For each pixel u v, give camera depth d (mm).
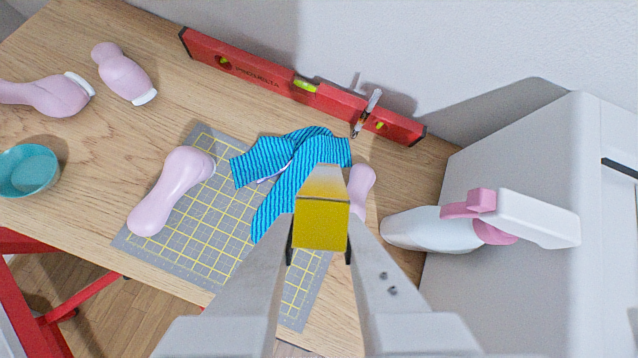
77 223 334
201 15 414
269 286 71
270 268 80
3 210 326
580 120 232
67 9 429
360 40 340
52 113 337
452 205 208
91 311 943
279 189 384
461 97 364
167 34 443
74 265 979
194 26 446
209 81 428
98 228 336
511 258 237
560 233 163
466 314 262
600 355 167
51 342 796
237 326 55
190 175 314
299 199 94
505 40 269
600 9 217
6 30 661
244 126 412
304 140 417
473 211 188
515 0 234
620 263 225
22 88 329
